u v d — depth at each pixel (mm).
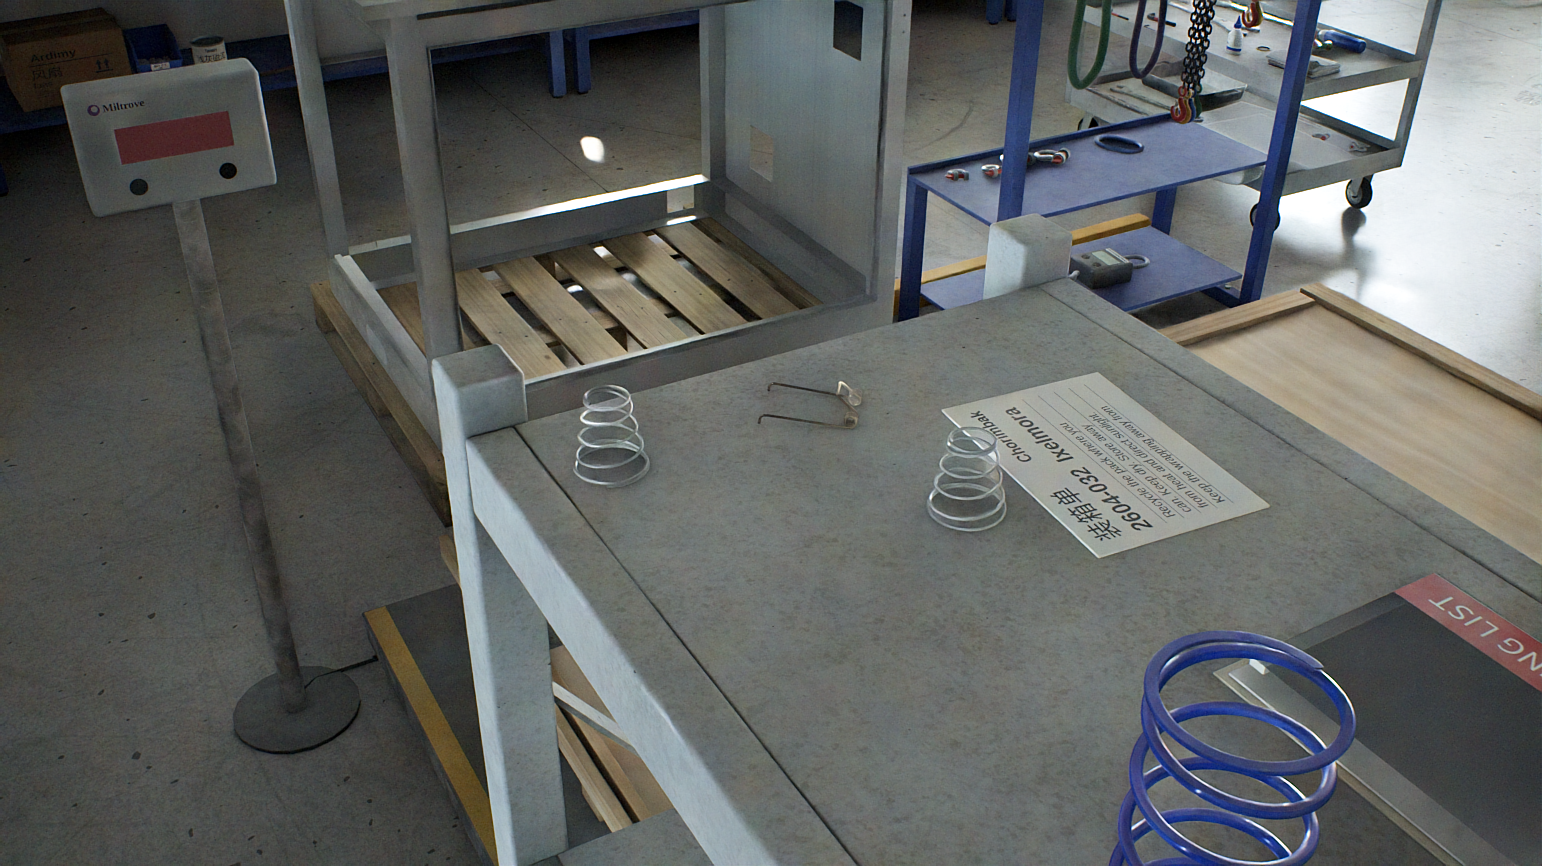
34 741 2469
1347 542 701
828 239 3635
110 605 2785
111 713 2531
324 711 2527
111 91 1884
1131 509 722
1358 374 3335
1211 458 764
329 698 2555
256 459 3228
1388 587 671
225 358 2151
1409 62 4176
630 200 3991
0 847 2267
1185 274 3817
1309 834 437
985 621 649
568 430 783
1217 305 3912
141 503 3079
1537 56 5866
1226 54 4312
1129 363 851
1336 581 675
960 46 5867
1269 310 3568
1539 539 2788
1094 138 3773
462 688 2487
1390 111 5263
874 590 667
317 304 3687
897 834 542
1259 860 532
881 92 3155
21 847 2268
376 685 2601
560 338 3472
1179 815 487
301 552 2937
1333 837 541
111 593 2817
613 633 639
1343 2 6509
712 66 3865
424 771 2422
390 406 3197
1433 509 725
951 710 599
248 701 2548
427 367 3123
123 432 3320
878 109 3155
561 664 2366
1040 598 663
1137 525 710
